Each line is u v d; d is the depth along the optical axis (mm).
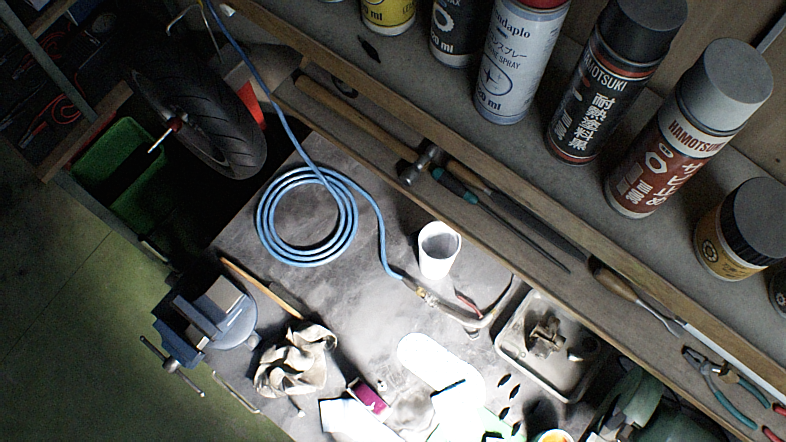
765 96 401
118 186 2227
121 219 2024
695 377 988
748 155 653
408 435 1275
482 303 1376
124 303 2227
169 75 1180
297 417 1286
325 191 1468
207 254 1412
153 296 2238
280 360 1303
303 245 1421
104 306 2222
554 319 1331
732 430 954
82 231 2326
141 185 1981
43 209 2359
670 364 997
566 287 1044
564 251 1064
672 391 1295
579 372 1319
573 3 659
